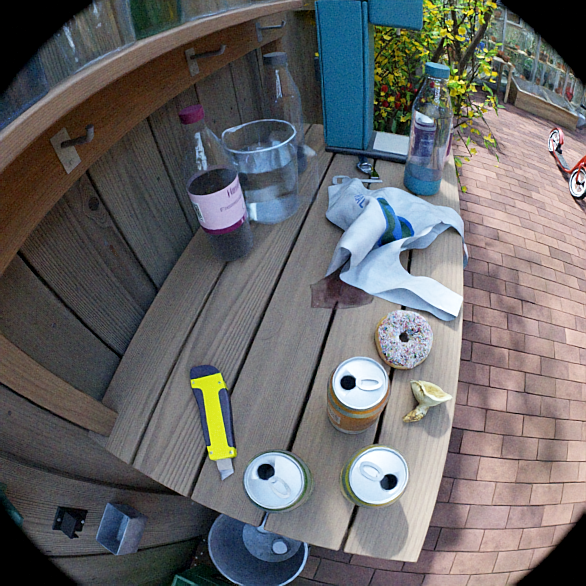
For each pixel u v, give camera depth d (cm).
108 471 48.3
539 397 111.2
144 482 60.5
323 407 40.5
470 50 76.7
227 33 40.4
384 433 37.6
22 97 20.1
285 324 48.0
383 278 50.1
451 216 55.6
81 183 34.9
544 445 98.1
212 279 54.3
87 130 20.0
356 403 29.4
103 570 42.1
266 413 40.7
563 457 91.9
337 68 54.5
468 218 176.9
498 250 161.0
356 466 26.0
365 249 45.8
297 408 40.7
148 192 49.3
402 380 41.3
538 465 93.9
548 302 137.8
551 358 120.8
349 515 32.0
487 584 68.4
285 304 50.0
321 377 42.9
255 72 70.1
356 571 84.4
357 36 46.8
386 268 49.7
